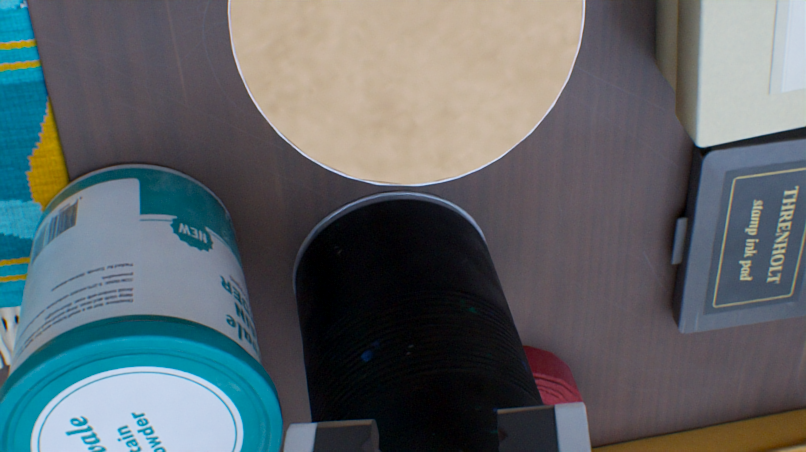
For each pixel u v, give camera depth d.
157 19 0.458
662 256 0.588
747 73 0.448
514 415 0.180
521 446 0.175
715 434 0.673
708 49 0.437
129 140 0.489
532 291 0.586
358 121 0.373
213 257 0.461
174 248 0.448
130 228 0.451
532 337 0.607
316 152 0.375
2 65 0.455
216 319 0.424
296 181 0.518
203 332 0.404
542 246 0.569
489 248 0.563
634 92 0.521
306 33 0.360
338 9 0.358
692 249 0.566
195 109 0.486
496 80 0.373
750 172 0.541
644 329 0.619
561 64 0.374
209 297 0.433
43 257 0.458
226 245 0.483
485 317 0.472
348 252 0.505
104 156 0.492
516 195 0.546
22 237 0.507
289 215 0.529
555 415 0.183
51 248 0.457
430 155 0.380
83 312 0.409
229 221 0.511
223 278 0.454
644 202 0.563
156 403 0.413
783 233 0.570
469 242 0.521
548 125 0.524
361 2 0.358
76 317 0.408
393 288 0.475
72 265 0.437
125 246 0.441
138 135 0.489
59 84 0.467
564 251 0.573
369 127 0.374
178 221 0.466
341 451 0.179
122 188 0.476
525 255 0.570
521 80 0.374
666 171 0.553
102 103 0.476
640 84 0.519
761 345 0.644
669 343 0.629
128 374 0.401
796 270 0.588
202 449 0.432
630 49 0.507
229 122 0.493
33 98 0.467
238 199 0.518
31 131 0.476
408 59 0.367
